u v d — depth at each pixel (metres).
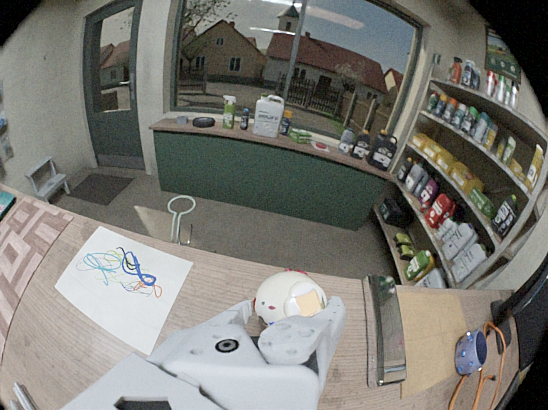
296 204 1.655
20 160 0.829
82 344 0.126
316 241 1.585
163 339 0.162
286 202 1.657
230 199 1.725
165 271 0.219
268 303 0.118
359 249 1.591
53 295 0.148
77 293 0.164
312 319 0.072
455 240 0.655
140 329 0.162
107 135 1.678
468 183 0.580
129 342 0.149
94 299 0.168
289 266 1.369
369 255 1.556
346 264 1.450
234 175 1.547
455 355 0.140
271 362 0.051
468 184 0.583
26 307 0.113
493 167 0.470
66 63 0.852
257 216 1.695
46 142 1.150
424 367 0.143
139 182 1.816
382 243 1.699
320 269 1.384
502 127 0.308
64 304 0.147
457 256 0.674
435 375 0.128
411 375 0.139
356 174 1.356
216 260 0.243
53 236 0.205
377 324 0.179
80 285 0.173
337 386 0.145
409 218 1.342
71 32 0.553
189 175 1.602
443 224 0.770
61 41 0.537
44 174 1.265
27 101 0.606
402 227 1.423
